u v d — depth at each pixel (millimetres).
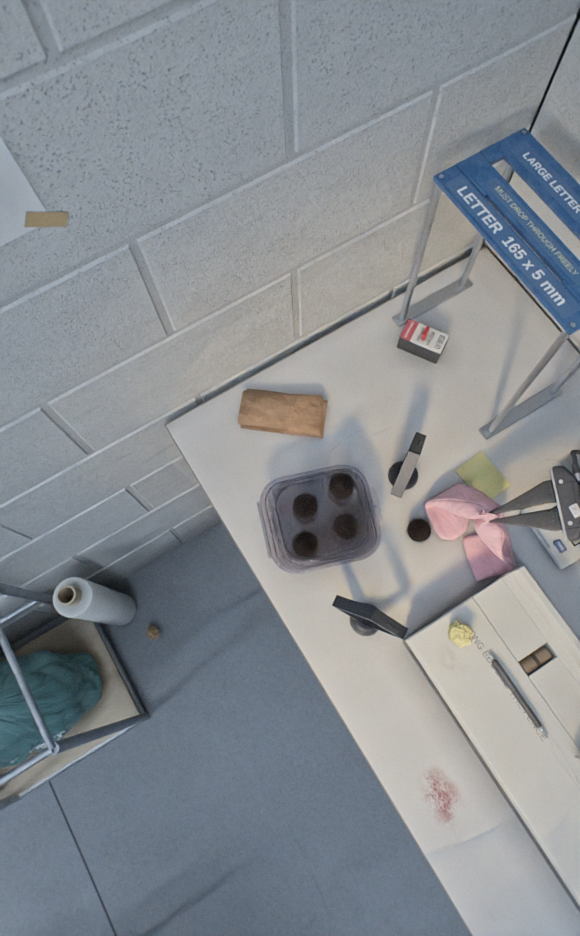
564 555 1029
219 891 1690
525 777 878
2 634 1226
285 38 613
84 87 541
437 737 966
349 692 991
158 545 1843
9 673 1471
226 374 1148
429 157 908
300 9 591
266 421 1115
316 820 1735
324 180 824
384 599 1034
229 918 1670
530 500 929
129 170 640
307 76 661
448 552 1054
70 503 1258
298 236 900
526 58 837
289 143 737
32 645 1862
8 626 1727
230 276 895
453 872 910
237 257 865
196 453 1123
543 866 909
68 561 1542
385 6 641
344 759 1780
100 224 681
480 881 905
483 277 1217
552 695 910
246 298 968
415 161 897
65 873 1715
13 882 1713
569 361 1156
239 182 747
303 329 1161
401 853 1703
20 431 939
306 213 864
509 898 898
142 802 1763
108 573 1810
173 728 1820
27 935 1675
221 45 578
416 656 953
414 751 961
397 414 1134
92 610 1531
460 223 1137
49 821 1755
